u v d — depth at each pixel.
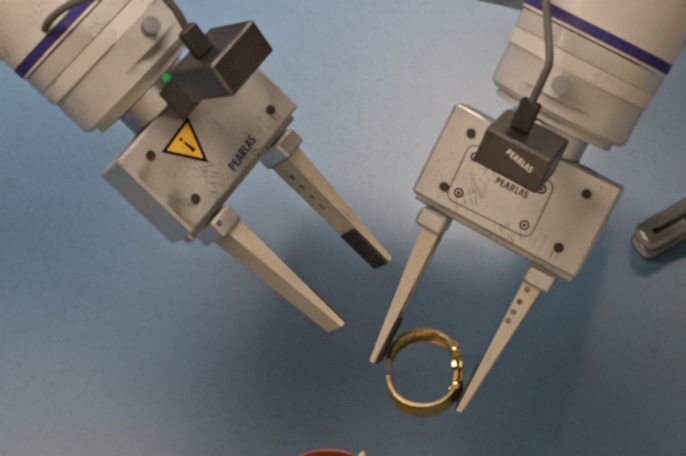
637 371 1.137
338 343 1.146
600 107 0.882
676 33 0.884
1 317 1.154
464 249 1.189
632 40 0.870
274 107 0.938
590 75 0.875
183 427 1.110
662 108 1.261
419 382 1.130
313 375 1.132
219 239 0.921
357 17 1.306
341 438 1.107
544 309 1.163
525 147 0.826
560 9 0.879
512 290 1.171
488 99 1.264
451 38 1.296
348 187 1.218
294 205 1.208
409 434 1.109
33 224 1.196
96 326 1.151
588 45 0.872
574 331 1.154
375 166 1.228
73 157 1.229
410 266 0.948
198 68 0.826
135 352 1.140
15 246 1.186
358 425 1.112
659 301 1.168
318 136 1.242
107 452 1.099
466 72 1.278
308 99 1.261
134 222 1.198
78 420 1.112
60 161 1.227
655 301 1.168
